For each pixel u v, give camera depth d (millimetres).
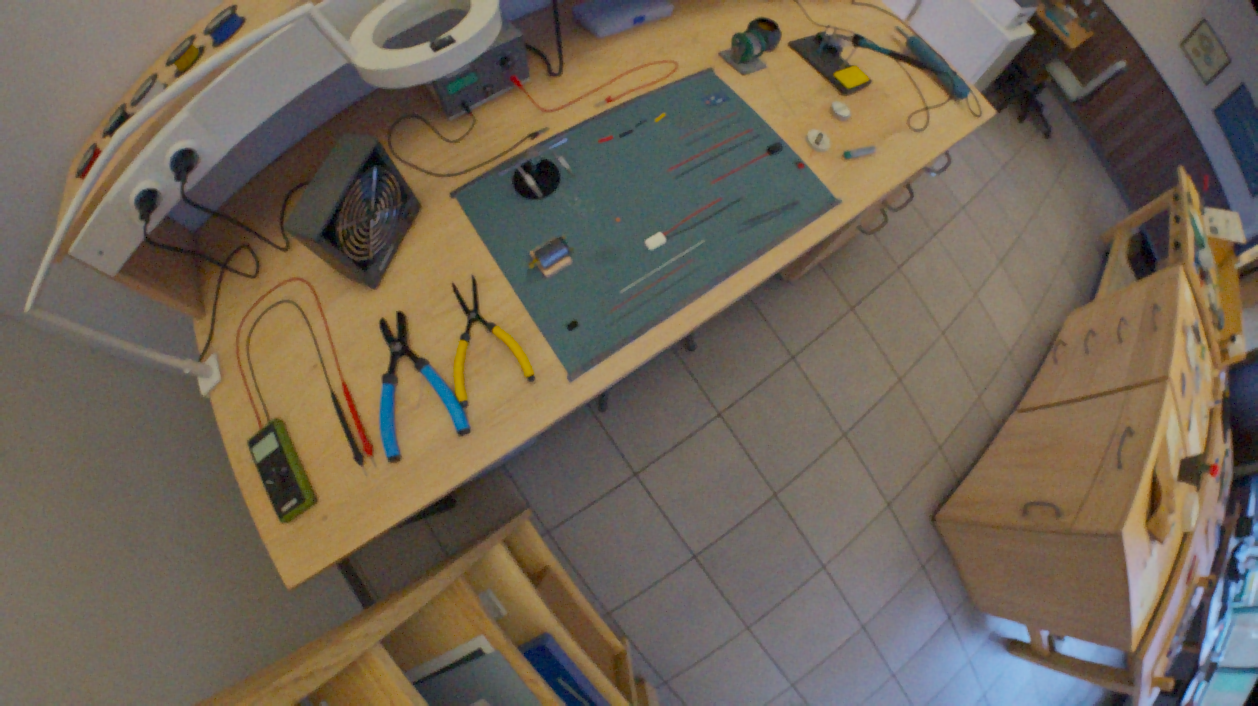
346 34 350
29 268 243
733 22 702
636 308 551
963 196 1528
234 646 516
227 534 706
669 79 650
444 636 508
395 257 560
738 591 1153
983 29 1132
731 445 1255
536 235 571
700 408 1278
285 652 640
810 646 1107
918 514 1211
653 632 1118
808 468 1244
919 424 1284
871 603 1139
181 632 409
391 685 270
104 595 279
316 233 393
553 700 491
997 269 1450
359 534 473
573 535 1181
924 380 1321
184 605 459
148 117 186
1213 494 385
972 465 1252
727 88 649
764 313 1353
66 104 176
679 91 642
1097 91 1101
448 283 554
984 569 975
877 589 1151
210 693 374
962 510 1051
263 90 332
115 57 211
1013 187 1580
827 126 643
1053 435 916
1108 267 1322
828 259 1409
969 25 1181
